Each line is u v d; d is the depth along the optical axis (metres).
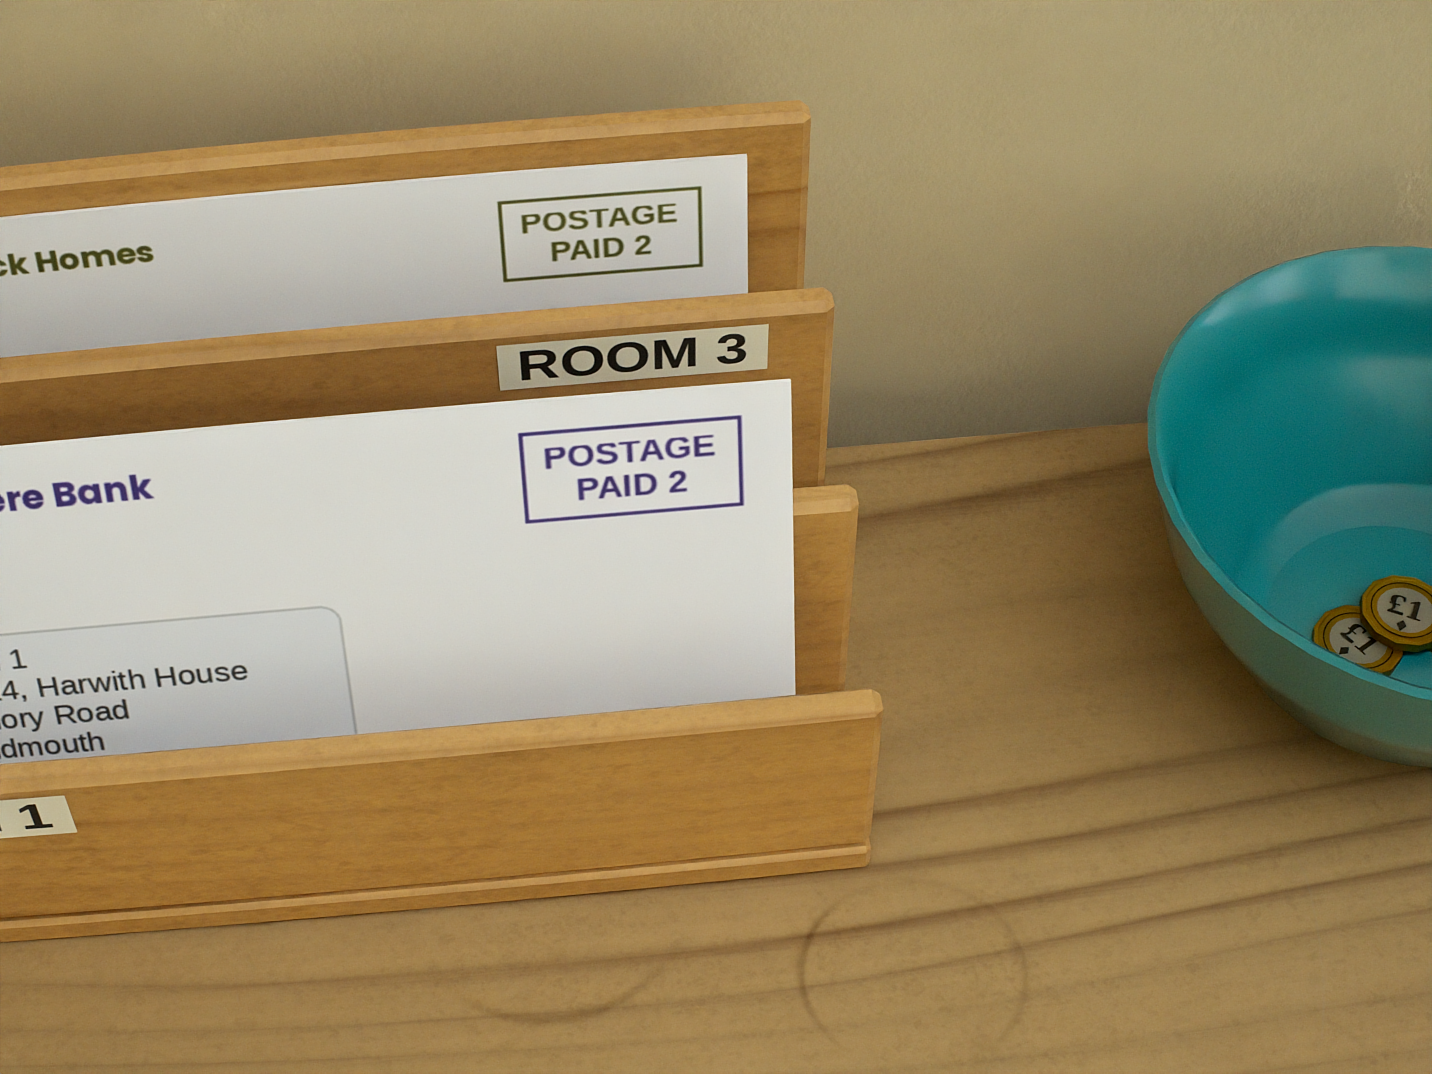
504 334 0.525
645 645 0.532
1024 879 0.554
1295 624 0.597
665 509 0.514
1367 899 0.550
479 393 0.537
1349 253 0.594
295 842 0.522
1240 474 0.602
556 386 0.539
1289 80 0.602
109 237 0.537
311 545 0.508
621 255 0.558
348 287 0.554
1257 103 0.607
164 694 0.524
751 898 0.550
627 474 0.508
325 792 0.509
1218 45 0.591
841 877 0.554
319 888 0.537
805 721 0.511
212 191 0.534
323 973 0.536
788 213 0.561
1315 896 0.551
